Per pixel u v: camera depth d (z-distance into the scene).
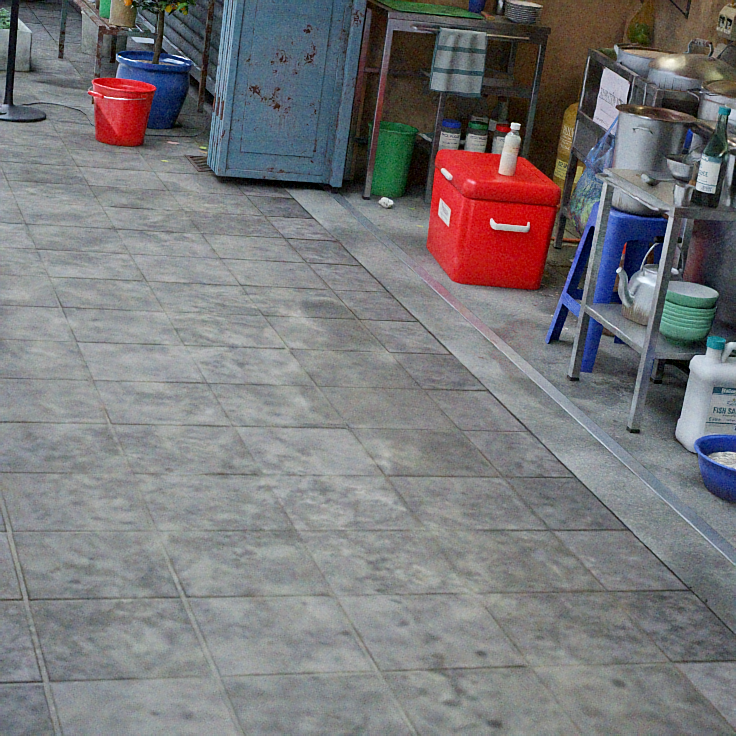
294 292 5.338
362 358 4.809
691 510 4.037
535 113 7.147
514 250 5.691
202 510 3.662
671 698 3.148
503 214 5.637
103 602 3.200
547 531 3.819
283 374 4.583
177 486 3.766
